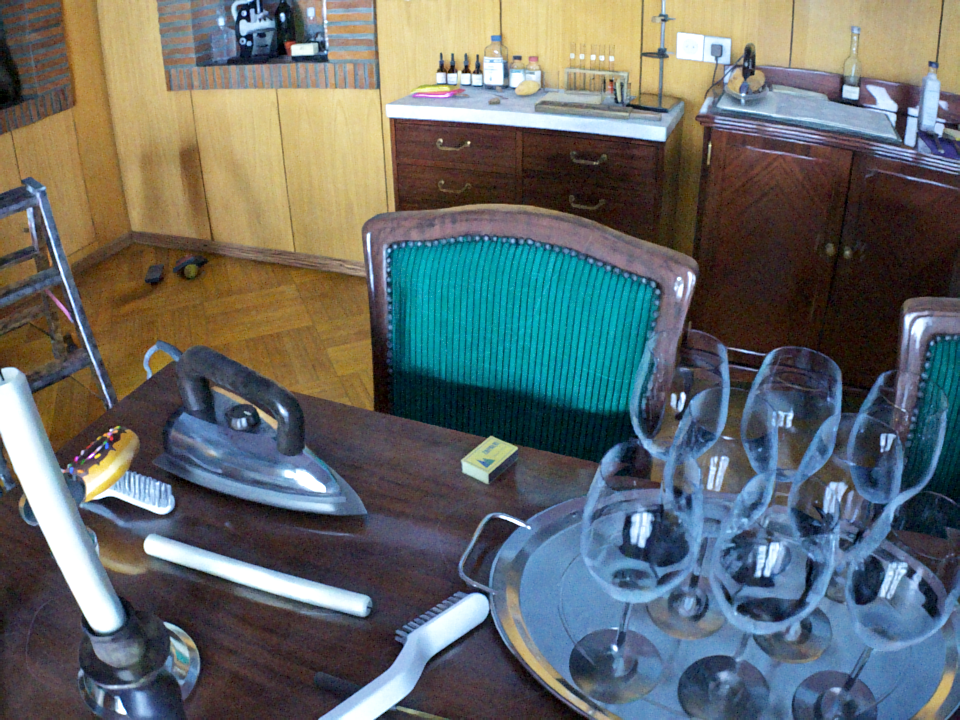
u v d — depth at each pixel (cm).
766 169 173.4
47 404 227.8
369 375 240.5
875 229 168.2
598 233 88.9
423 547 69.9
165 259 331.2
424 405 102.5
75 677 54.6
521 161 213.6
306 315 277.6
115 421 88.2
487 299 94.4
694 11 208.2
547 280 90.8
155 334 268.2
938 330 74.7
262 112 288.1
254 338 263.4
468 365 98.3
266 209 311.5
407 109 217.8
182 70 290.1
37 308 226.3
